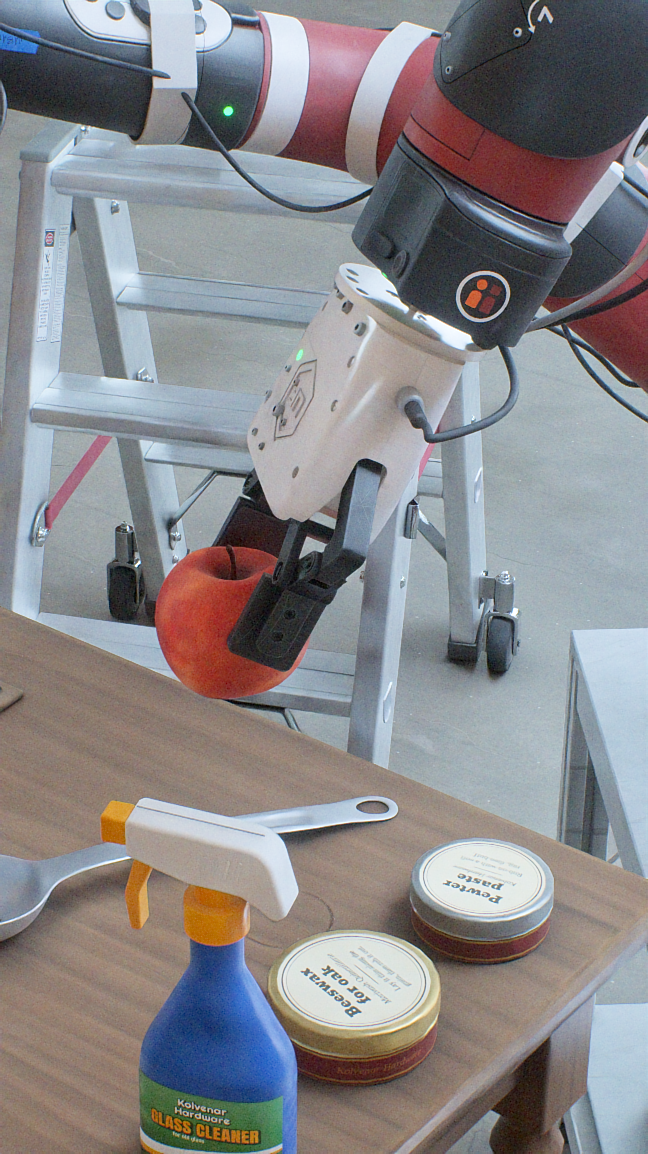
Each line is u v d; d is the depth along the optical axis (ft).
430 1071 4.788
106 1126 4.646
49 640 6.102
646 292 5.178
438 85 3.600
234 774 5.626
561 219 3.665
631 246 5.126
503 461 12.295
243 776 5.620
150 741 5.734
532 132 3.545
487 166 3.581
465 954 5.058
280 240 14.630
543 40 3.508
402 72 5.375
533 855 5.199
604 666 7.240
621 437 12.533
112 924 5.159
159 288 9.635
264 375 13.084
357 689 8.624
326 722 10.298
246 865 4.156
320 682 8.752
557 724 10.310
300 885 5.280
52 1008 4.930
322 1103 4.708
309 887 5.275
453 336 3.757
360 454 3.703
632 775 6.770
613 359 5.314
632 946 5.168
